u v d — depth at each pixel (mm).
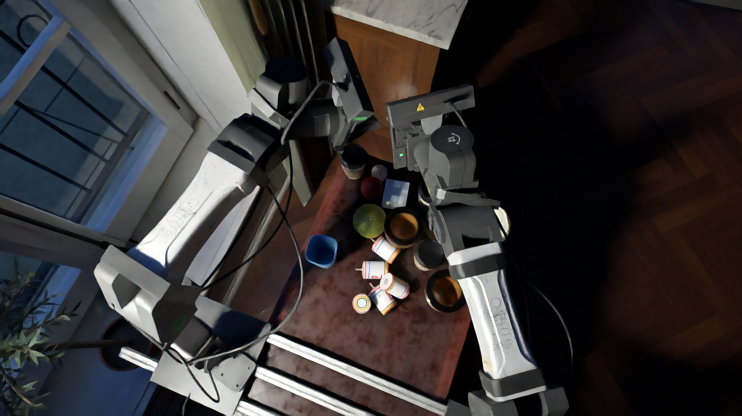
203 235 529
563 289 1689
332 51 576
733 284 1692
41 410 1284
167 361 878
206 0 723
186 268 528
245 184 540
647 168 1855
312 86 1334
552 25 2106
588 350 1615
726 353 1608
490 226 527
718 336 1628
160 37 993
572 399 1560
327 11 1205
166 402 1479
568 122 1931
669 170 1852
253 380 890
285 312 934
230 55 857
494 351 486
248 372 861
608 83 1996
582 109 1952
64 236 1137
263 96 539
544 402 468
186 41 967
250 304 1677
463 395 1567
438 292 925
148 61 1260
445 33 1123
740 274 1704
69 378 1313
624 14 2125
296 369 896
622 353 1611
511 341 486
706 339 1625
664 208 1796
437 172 550
